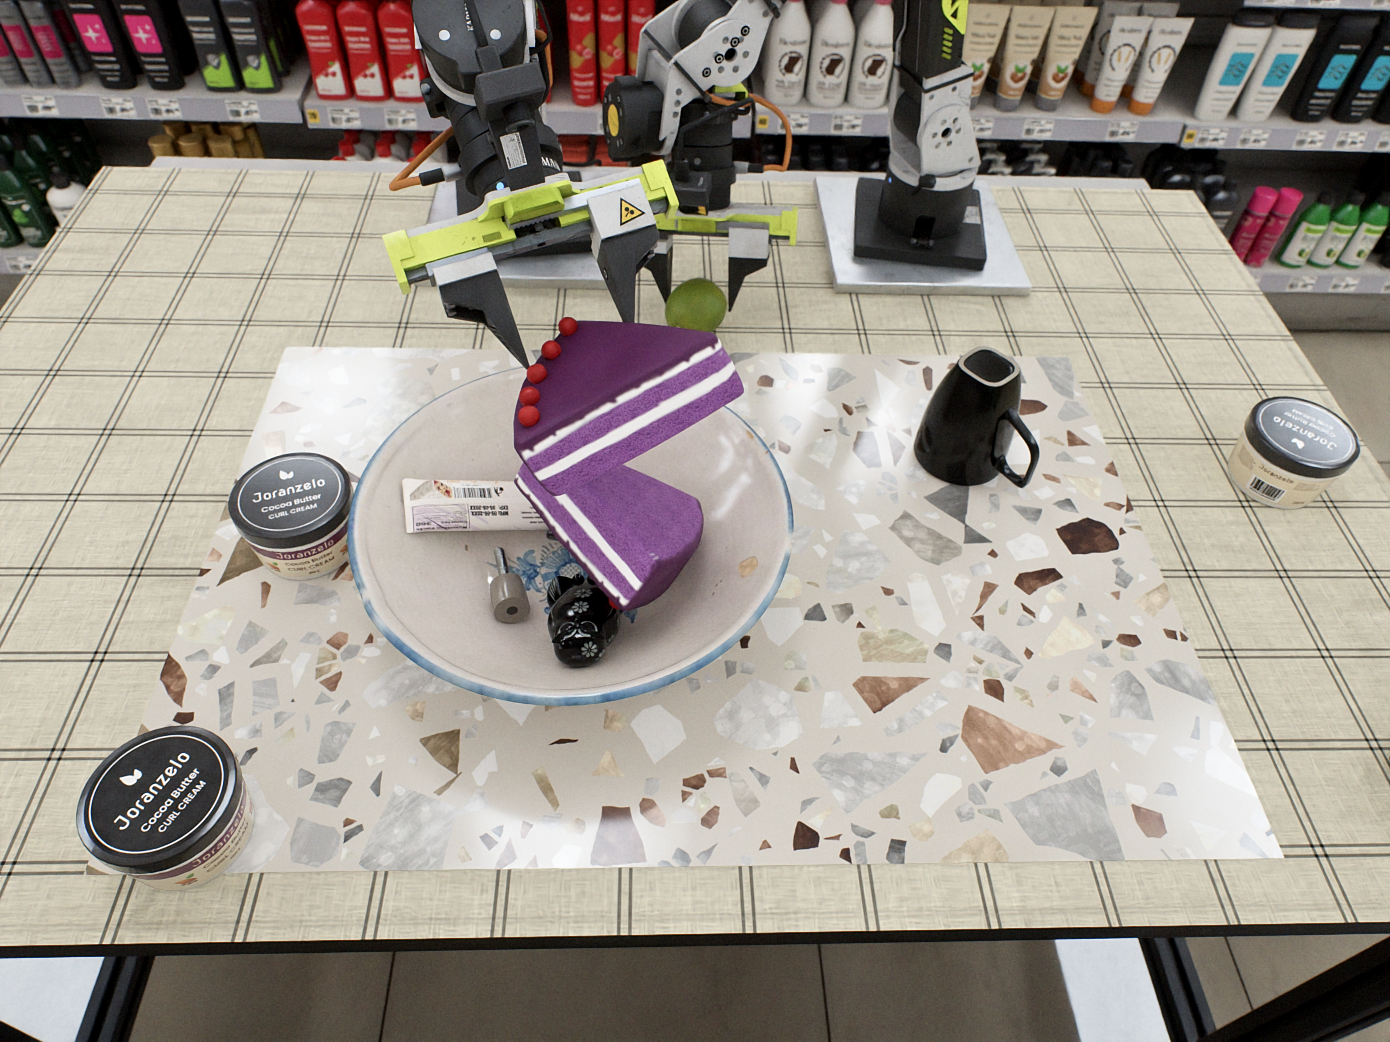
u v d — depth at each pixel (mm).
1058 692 720
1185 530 832
